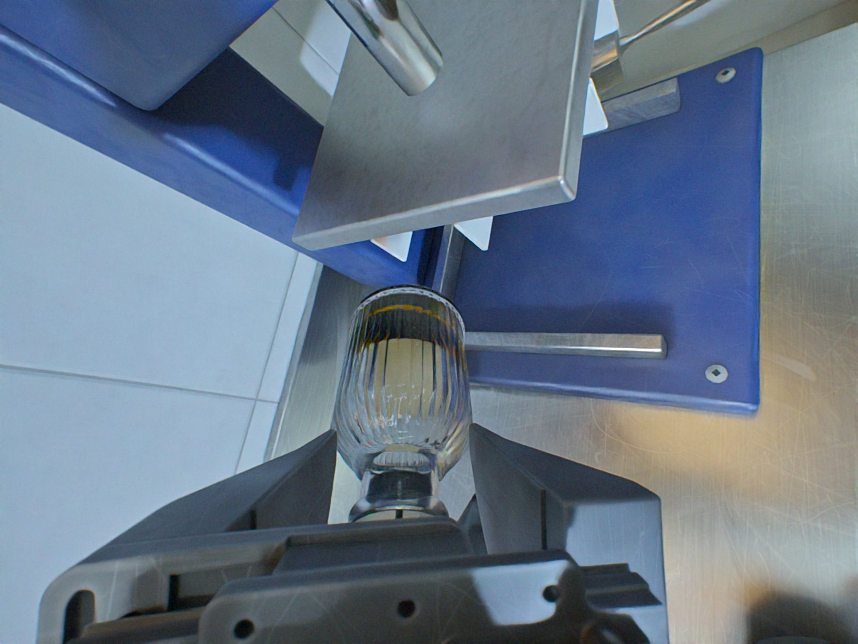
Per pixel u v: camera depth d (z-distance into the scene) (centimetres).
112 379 38.9
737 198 31.7
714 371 28.9
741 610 27.5
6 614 34.3
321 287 55.6
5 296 33.7
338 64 60.2
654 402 31.8
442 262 44.8
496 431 41.8
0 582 33.9
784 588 26.7
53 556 36.2
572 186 16.7
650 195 35.8
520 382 38.1
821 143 32.7
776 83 35.9
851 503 26.1
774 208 33.1
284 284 53.2
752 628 27.0
